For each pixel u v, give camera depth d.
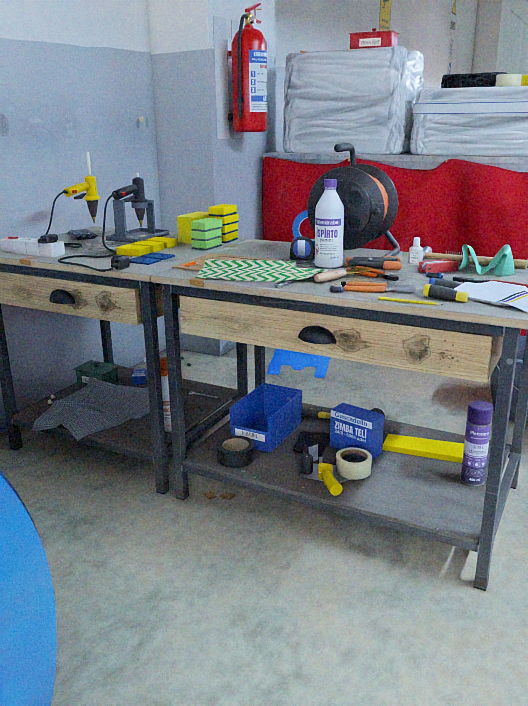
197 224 2.104
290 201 3.224
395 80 2.909
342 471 1.880
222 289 1.706
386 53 2.894
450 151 2.868
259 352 2.377
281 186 3.231
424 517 1.700
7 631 0.877
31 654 0.927
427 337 1.510
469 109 2.780
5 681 0.883
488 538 1.589
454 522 1.678
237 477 1.910
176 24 2.818
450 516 1.703
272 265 1.829
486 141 2.782
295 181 3.212
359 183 1.857
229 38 2.910
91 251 2.127
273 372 3.038
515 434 2.023
